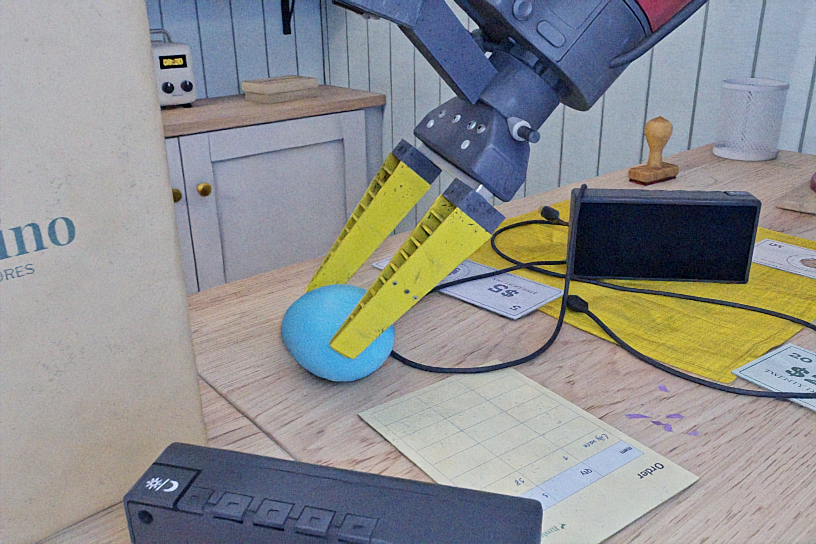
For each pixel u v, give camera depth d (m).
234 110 1.756
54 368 0.304
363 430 0.396
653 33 0.383
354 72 2.065
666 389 0.430
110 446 0.332
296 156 1.860
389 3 0.345
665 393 0.426
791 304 0.532
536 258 0.630
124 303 0.319
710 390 0.429
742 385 0.434
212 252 1.769
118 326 0.320
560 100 0.412
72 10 0.274
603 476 0.353
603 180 0.876
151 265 0.323
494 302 0.543
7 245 0.279
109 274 0.311
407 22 0.351
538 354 0.467
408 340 0.494
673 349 0.474
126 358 0.327
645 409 0.411
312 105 1.833
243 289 0.580
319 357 0.415
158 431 0.349
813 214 0.740
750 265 0.561
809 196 0.763
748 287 0.563
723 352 0.469
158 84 1.730
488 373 0.447
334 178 1.958
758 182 0.857
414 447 0.377
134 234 0.314
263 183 1.818
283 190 1.862
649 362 0.456
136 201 0.310
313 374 0.453
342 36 2.066
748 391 0.419
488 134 0.380
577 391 0.430
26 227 0.282
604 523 0.323
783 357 0.459
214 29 1.922
